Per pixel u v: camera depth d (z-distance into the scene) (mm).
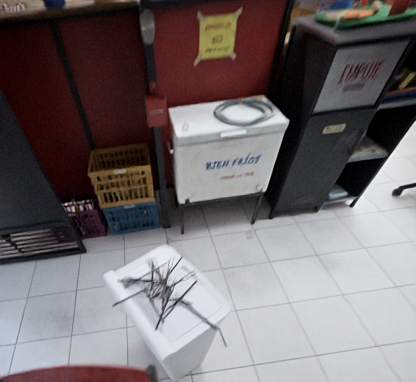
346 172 1807
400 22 1018
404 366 1146
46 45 1163
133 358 1262
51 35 1138
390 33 984
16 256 1661
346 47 1011
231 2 1126
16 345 1352
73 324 1403
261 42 1257
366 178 1648
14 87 1277
